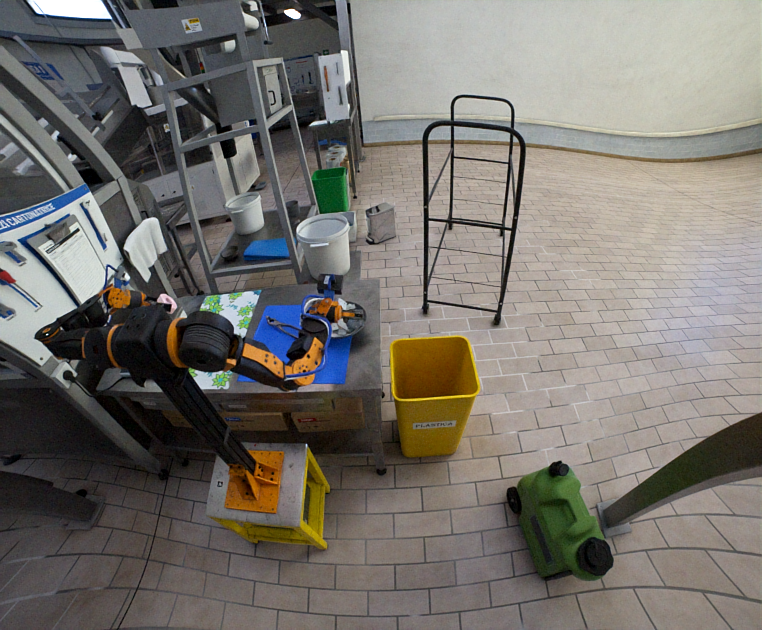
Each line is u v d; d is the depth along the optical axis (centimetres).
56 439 137.6
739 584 106.7
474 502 146.6
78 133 106.2
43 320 91.9
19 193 140.4
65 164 101.1
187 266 255.4
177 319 63.2
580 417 170.0
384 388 197.4
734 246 280.6
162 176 317.6
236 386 110.1
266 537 128.4
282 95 670.9
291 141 627.8
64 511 128.1
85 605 116.0
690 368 179.4
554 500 109.1
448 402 127.8
